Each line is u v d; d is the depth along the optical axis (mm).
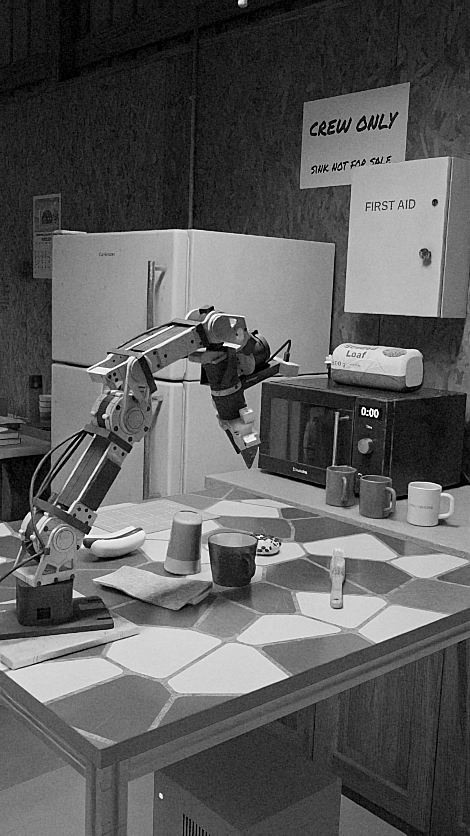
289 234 3084
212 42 3322
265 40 3105
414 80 2635
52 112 4254
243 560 1592
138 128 3725
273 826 1583
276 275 2711
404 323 2729
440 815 2048
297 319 2804
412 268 2509
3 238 4741
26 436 4058
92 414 1412
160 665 1263
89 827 1082
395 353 2436
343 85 2847
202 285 2511
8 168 4640
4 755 2634
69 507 1411
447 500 2370
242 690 1194
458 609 1539
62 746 1129
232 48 3239
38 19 4558
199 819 1619
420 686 2065
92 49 4127
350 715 2247
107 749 1035
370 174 2601
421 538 1985
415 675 2083
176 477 2545
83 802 2030
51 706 1128
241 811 1586
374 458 2292
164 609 1485
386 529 2059
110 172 3910
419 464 2384
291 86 3025
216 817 1577
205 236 2493
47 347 4460
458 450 2510
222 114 3308
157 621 1430
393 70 2691
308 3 3119
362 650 1352
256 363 1585
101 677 1217
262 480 2534
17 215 4601
